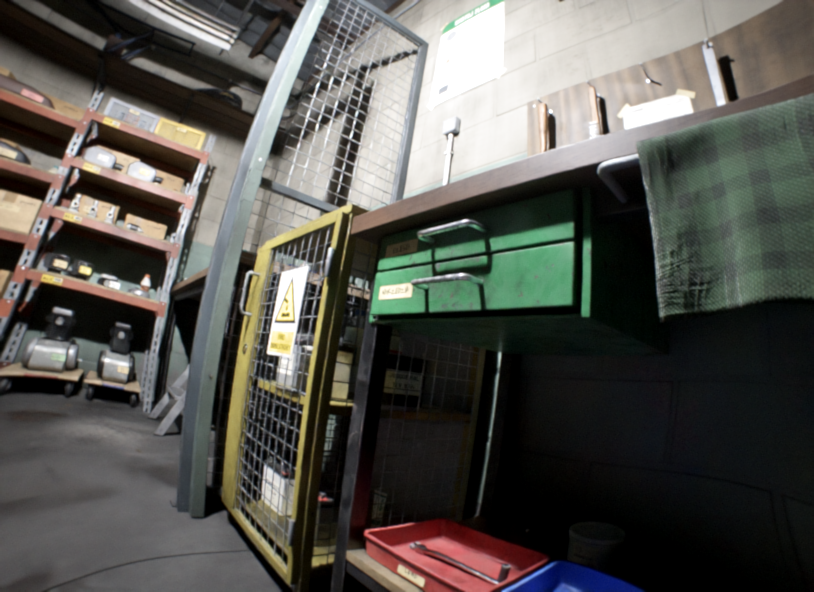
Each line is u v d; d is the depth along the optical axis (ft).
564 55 3.968
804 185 0.696
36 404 5.327
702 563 1.946
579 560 2.019
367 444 2.330
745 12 2.518
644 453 2.457
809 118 0.733
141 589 2.037
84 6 7.670
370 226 2.496
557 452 3.012
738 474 1.942
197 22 6.694
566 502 2.791
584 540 2.033
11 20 6.404
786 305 1.970
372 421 2.373
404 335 4.501
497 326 1.951
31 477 3.141
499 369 3.451
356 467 2.263
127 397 7.815
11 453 3.575
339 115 8.342
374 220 2.479
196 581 2.203
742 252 0.774
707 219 0.896
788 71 2.190
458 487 3.304
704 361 2.312
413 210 2.202
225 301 3.698
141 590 2.029
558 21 4.137
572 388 3.084
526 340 2.358
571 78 3.831
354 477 2.249
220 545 2.784
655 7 3.125
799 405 1.821
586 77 3.678
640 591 1.523
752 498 1.864
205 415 3.421
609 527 2.206
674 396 2.422
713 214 0.882
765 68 2.286
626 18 3.373
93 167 6.527
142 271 8.551
